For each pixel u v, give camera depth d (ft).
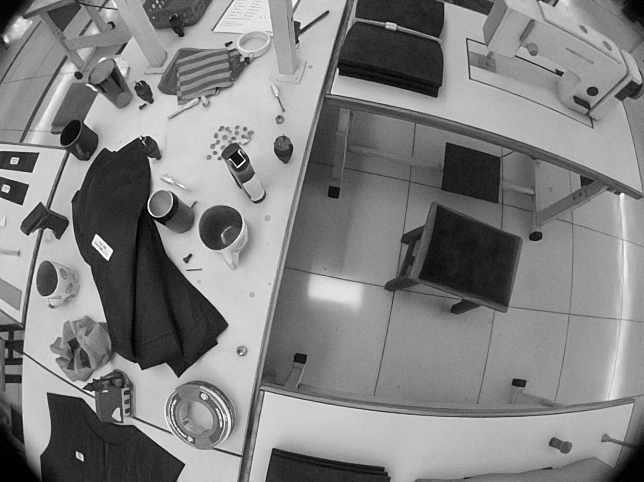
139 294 1.973
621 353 4.357
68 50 4.861
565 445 1.701
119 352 1.936
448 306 4.621
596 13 6.976
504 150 5.277
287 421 1.999
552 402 3.191
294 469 1.755
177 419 1.832
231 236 2.282
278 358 4.410
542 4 1.899
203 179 2.405
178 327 2.034
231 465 1.894
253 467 1.898
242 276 2.237
